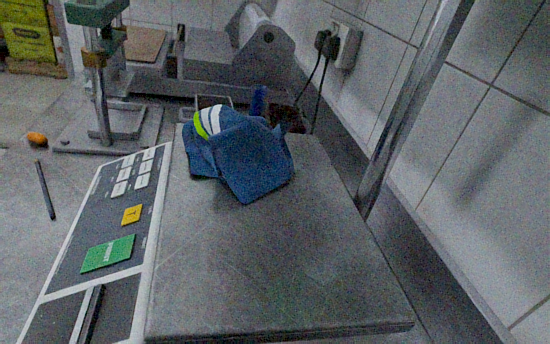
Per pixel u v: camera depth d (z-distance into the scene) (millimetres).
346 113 746
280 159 420
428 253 437
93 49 517
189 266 293
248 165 398
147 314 250
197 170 403
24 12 2596
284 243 339
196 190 383
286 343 296
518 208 339
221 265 301
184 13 1568
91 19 481
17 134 2126
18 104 2438
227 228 341
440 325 410
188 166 419
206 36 1062
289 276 305
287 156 446
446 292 403
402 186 533
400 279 493
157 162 472
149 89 856
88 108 738
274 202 391
